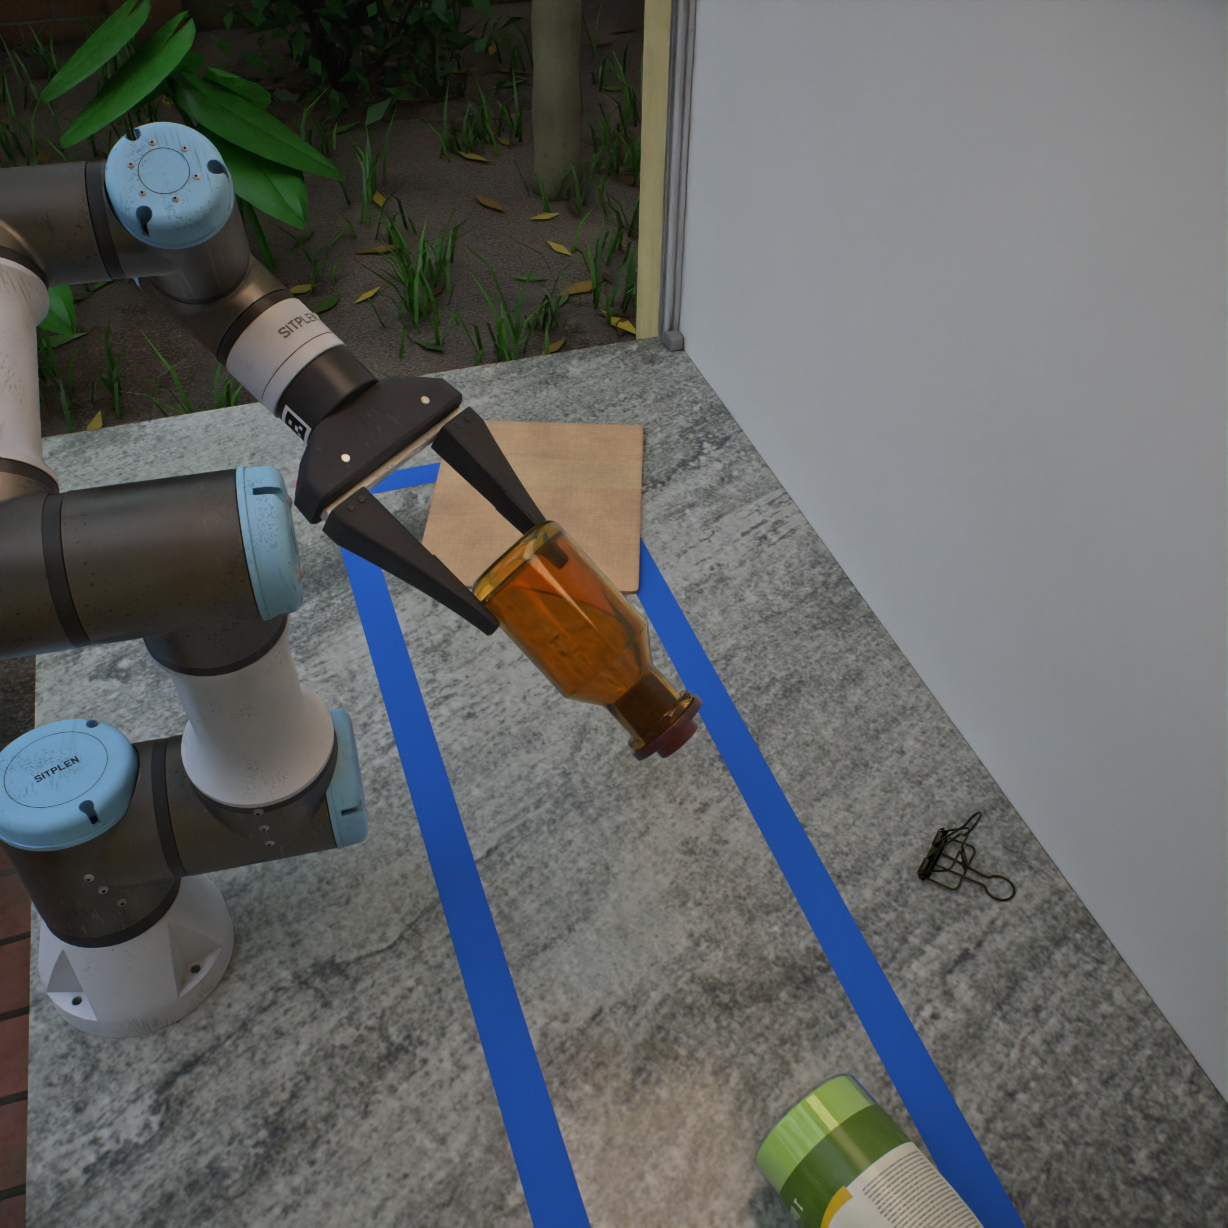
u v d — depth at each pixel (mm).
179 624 578
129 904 771
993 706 972
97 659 1090
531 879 922
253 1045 822
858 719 1044
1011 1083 806
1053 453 829
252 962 868
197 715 664
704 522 1240
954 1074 811
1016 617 914
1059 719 888
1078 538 822
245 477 578
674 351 1485
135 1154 768
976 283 873
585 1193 753
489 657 1096
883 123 947
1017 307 833
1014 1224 741
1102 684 831
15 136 3682
